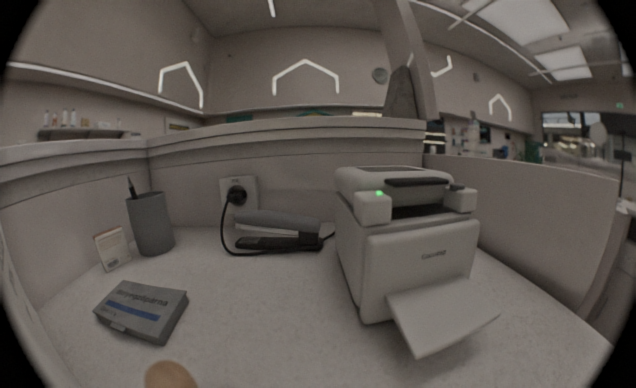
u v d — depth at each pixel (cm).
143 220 22.5
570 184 8.3
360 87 372.1
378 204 13.4
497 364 5.9
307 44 345.3
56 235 8.9
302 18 304.2
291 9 270.0
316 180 39.1
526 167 15.2
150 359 7.5
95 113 105.7
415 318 10.4
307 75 360.1
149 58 150.4
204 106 334.1
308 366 10.3
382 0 35.1
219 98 354.0
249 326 14.1
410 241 12.8
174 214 38.0
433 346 7.9
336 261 25.5
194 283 19.3
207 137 34.6
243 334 13.1
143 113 195.4
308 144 37.6
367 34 346.9
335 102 375.3
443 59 365.8
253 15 271.9
